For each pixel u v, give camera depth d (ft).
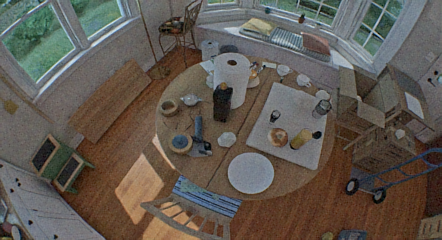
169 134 2.968
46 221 2.193
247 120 3.117
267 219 4.091
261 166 2.527
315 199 4.308
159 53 7.751
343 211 3.946
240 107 3.281
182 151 2.608
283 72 3.590
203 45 6.964
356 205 3.980
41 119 3.711
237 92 2.831
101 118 5.438
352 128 4.206
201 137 2.779
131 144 5.455
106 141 5.494
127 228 3.874
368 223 3.502
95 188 4.509
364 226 3.476
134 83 6.333
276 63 4.031
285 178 2.492
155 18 6.384
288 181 2.461
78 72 4.460
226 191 2.413
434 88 3.184
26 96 3.037
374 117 3.130
